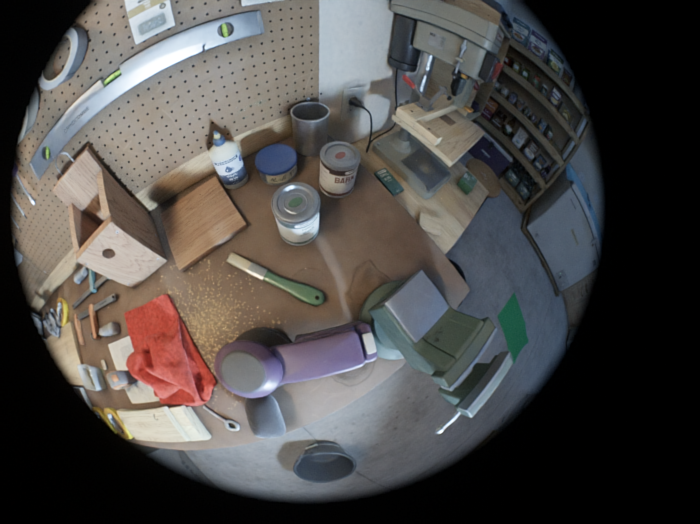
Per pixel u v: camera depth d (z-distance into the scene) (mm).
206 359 285
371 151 824
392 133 843
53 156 139
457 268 970
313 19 331
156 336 264
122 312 309
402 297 247
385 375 268
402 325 226
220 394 244
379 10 385
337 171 406
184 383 213
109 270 266
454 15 234
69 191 201
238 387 171
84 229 238
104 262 248
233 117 442
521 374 500
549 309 743
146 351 257
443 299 237
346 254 408
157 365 212
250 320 338
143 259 334
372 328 305
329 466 424
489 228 1363
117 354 239
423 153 770
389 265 391
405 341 223
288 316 343
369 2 352
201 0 186
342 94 611
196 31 223
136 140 317
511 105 1066
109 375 155
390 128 919
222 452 476
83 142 213
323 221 450
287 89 464
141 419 121
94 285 320
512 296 982
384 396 785
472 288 1107
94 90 162
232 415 218
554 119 752
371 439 586
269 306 354
